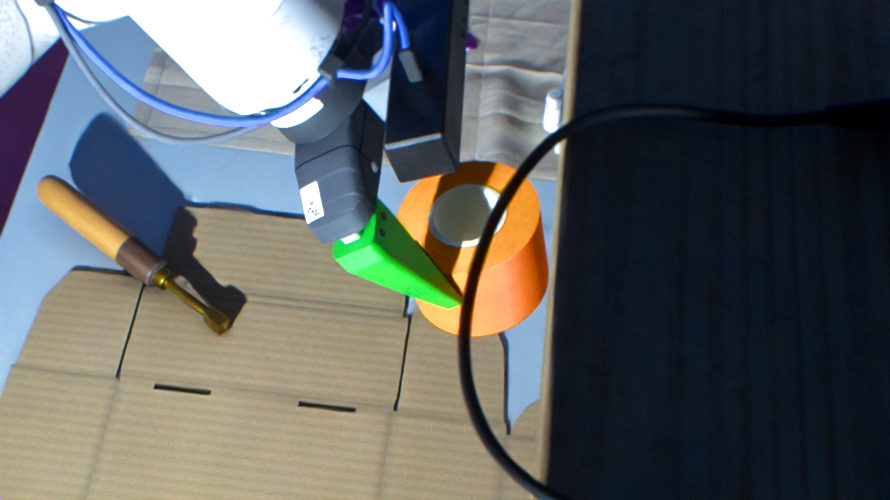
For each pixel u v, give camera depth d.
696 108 0.361
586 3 0.393
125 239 0.895
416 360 0.875
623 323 0.329
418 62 0.623
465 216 0.769
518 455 0.835
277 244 0.928
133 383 0.863
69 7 0.612
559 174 0.372
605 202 0.351
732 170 0.357
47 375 0.866
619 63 0.380
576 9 0.393
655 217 0.348
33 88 2.179
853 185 0.355
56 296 0.901
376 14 1.054
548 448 0.310
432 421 0.849
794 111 0.370
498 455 0.306
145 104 1.004
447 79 0.625
